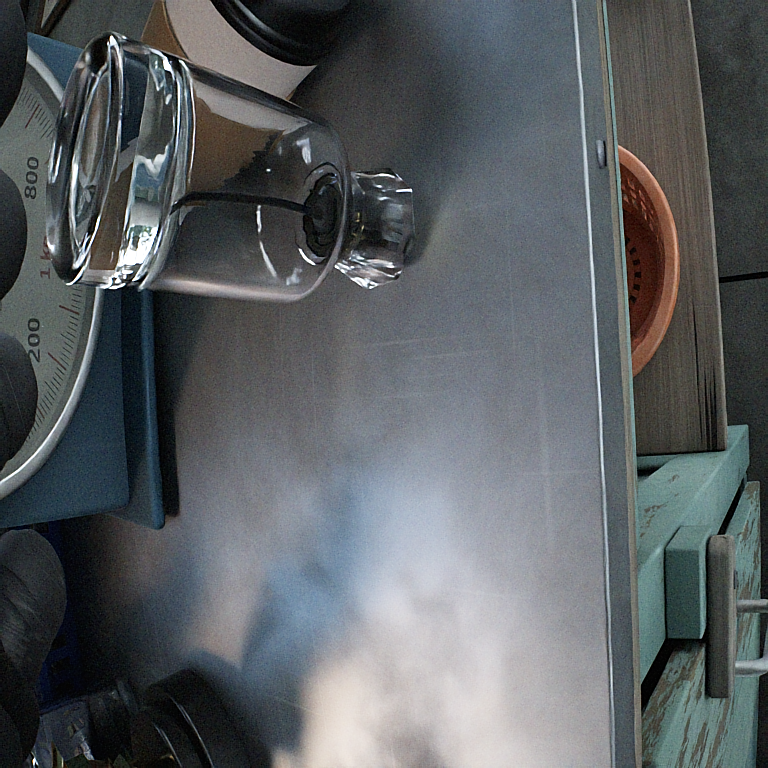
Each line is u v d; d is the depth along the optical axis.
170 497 0.238
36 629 0.055
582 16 0.168
